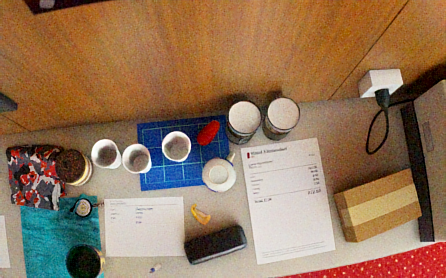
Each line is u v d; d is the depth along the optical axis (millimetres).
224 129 1014
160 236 951
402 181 896
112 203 969
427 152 890
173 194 977
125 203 969
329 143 1010
